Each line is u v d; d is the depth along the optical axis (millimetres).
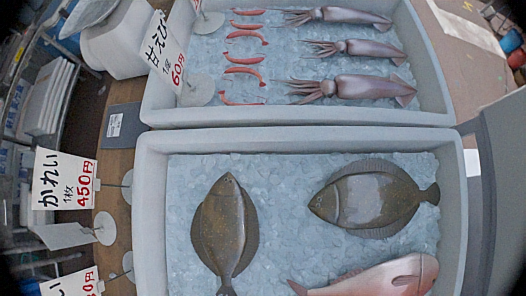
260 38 382
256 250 286
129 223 361
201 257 287
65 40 917
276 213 313
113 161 393
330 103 362
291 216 311
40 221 766
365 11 370
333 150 340
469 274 700
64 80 984
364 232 279
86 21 252
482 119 355
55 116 942
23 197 798
